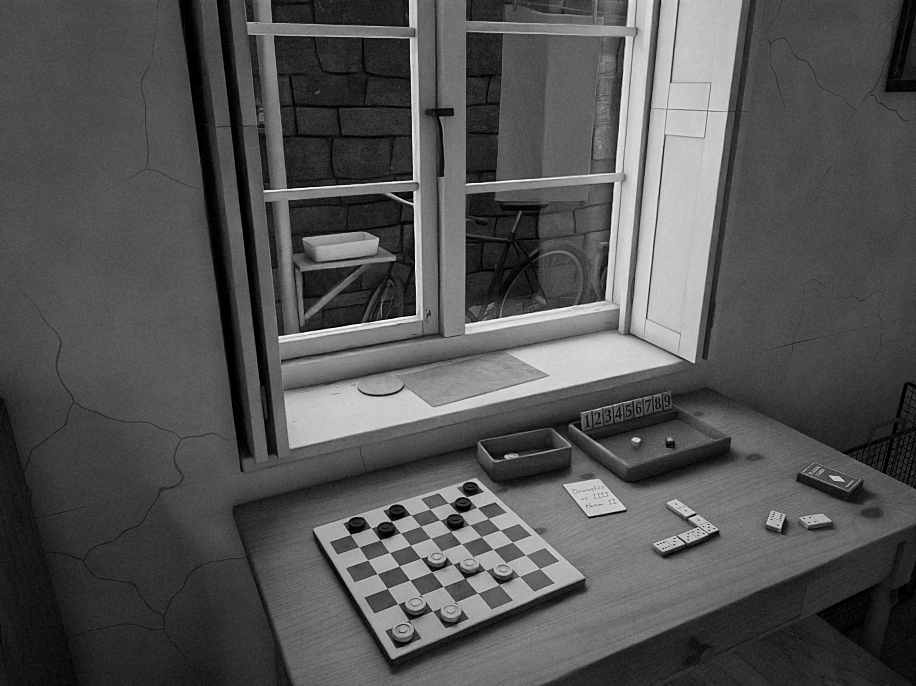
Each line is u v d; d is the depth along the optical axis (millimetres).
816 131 1598
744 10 1330
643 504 1228
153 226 1036
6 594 824
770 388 1826
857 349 1942
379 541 1110
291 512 1211
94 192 985
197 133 1022
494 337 1679
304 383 1495
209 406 1160
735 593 1014
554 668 886
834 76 1563
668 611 980
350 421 1340
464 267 1580
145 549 1192
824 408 1960
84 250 1004
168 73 978
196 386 1139
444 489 1251
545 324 1736
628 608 986
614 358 1639
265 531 1160
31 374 1025
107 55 939
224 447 1195
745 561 1081
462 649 916
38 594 1007
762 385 1806
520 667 887
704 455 1365
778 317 1745
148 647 1253
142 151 994
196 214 1057
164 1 950
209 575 1263
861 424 2075
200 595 1268
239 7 948
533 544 1101
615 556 1094
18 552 927
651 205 1638
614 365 1598
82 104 944
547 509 1215
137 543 1182
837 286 1807
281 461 1240
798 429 1939
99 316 1043
